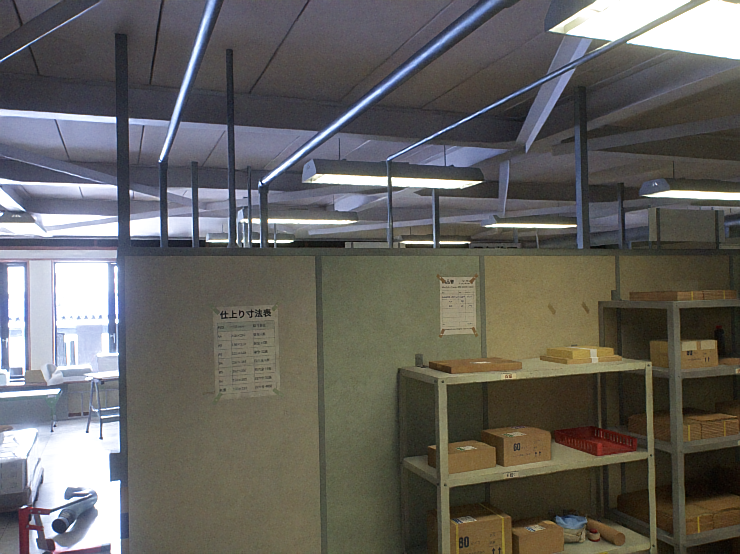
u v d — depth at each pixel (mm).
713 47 2273
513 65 3380
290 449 3084
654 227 3977
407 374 3187
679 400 3240
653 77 3396
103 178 5033
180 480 2902
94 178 4919
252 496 3015
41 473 6569
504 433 3163
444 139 4207
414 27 2862
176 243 11085
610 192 7641
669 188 5546
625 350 3817
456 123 2704
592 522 3411
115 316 10686
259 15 2703
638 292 3612
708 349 3432
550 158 5854
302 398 3111
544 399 3606
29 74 3350
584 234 3736
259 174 6149
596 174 6750
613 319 3791
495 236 12624
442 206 9089
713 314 4073
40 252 10208
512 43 3075
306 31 2880
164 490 2876
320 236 11575
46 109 3429
